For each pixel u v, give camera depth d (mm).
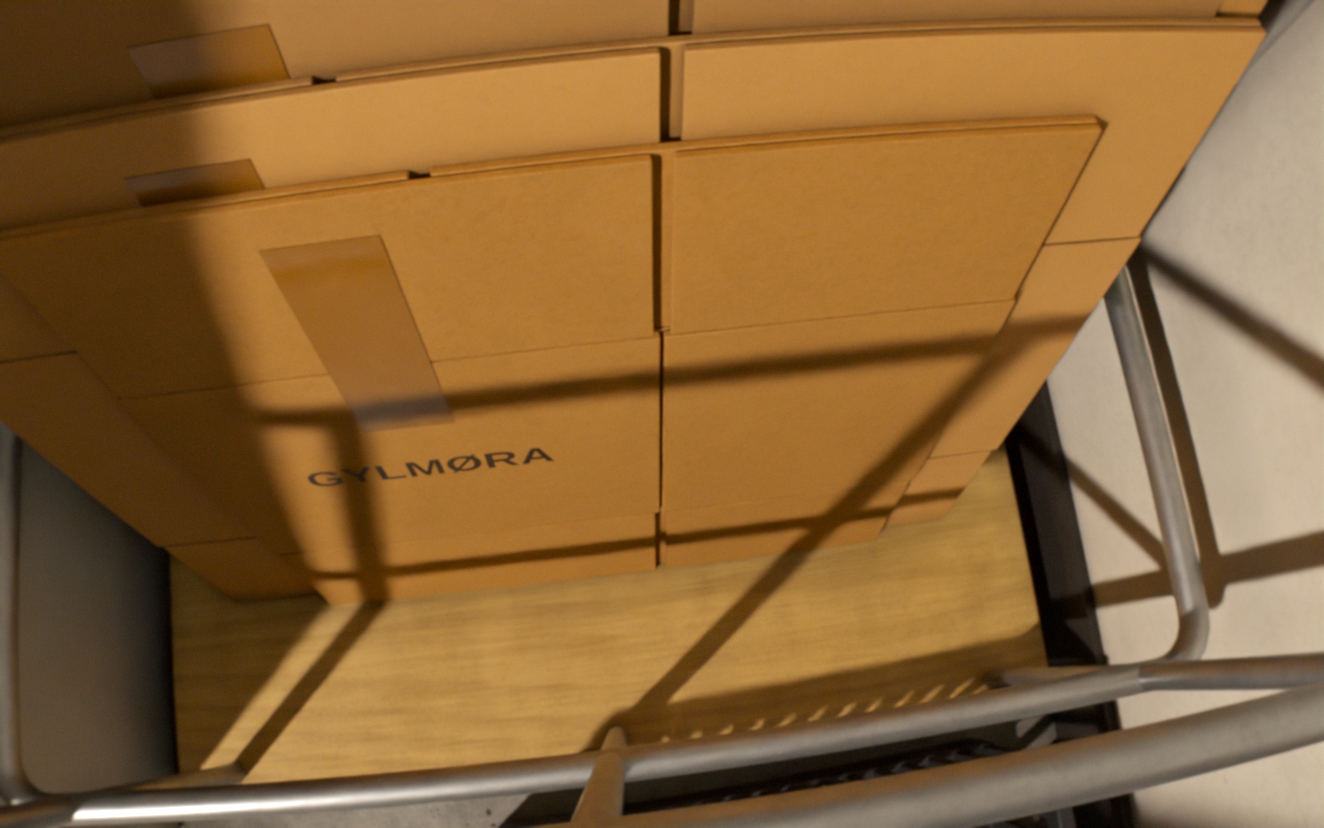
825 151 346
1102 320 660
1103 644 703
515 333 426
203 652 715
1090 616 710
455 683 718
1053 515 756
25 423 448
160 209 329
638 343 448
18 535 501
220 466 499
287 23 283
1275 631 494
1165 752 244
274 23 282
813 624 741
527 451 532
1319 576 454
